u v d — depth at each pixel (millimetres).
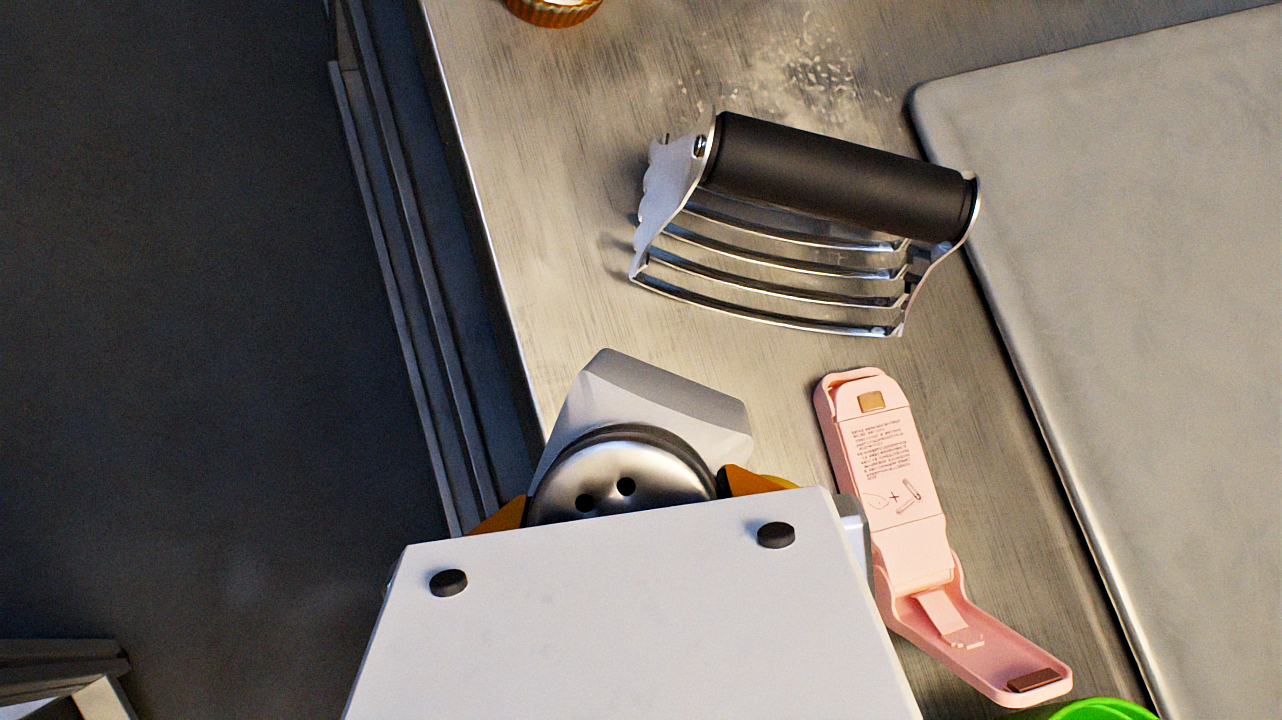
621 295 487
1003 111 557
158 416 1267
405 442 1334
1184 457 533
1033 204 547
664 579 166
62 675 911
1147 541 515
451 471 1260
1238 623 517
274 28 1423
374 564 1289
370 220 1279
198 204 1340
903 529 472
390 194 1324
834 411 480
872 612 150
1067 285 540
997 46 579
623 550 176
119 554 1221
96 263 1292
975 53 574
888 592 464
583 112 505
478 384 948
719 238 507
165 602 1221
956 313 531
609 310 484
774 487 224
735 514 182
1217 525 528
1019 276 534
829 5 557
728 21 539
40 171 1301
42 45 1339
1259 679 513
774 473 485
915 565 469
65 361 1256
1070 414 517
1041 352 522
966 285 537
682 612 157
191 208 1337
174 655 1210
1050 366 521
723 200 513
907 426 485
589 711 139
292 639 1245
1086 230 552
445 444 1266
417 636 161
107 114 1339
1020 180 549
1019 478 517
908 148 548
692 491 212
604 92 511
